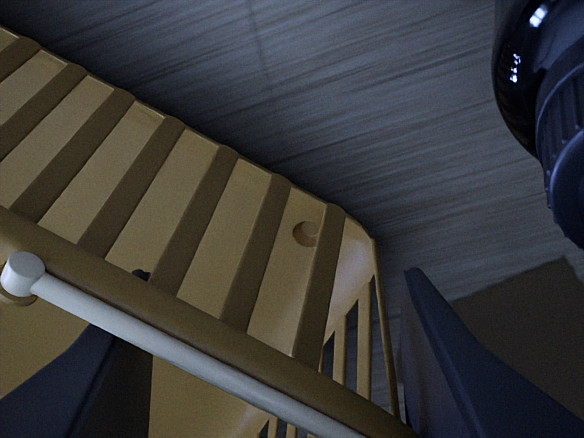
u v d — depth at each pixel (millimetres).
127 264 229
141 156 177
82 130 174
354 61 196
